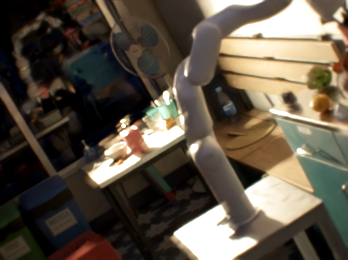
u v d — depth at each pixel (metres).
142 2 5.164
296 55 3.406
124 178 3.667
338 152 2.556
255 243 2.394
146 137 3.939
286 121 2.842
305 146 2.795
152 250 3.746
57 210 4.731
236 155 3.933
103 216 5.253
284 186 2.690
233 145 4.081
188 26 4.793
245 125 4.316
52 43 9.442
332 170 2.703
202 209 4.344
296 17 3.317
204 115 2.478
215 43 2.348
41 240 5.154
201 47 2.349
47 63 9.140
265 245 2.405
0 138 5.784
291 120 2.779
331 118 2.525
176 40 5.206
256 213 2.573
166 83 4.868
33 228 5.128
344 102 2.604
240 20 2.396
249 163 3.736
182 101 2.462
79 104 9.509
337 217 2.940
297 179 3.274
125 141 3.716
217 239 2.559
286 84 3.718
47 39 9.428
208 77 2.375
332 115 2.547
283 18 3.447
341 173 2.640
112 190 3.652
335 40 3.102
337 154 2.574
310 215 2.432
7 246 4.665
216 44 2.350
